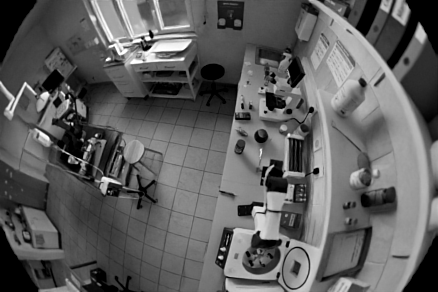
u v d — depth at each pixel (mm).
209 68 1829
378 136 337
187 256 1432
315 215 645
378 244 190
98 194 1706
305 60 1061
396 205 182
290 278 431
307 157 969
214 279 667
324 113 465
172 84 2146
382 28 99
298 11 958
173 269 1345
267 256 631
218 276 677
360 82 315
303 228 757
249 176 938
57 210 1476
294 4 895
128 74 1700
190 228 1582
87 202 1636
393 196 192
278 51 1494
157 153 1864
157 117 2202
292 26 1166
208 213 1657
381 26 98
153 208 1671
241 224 819
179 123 2145
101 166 1113
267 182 545
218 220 833
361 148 405
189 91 2235
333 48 623
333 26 562
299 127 936
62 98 1461
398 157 223
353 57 451
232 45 1643
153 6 1159
